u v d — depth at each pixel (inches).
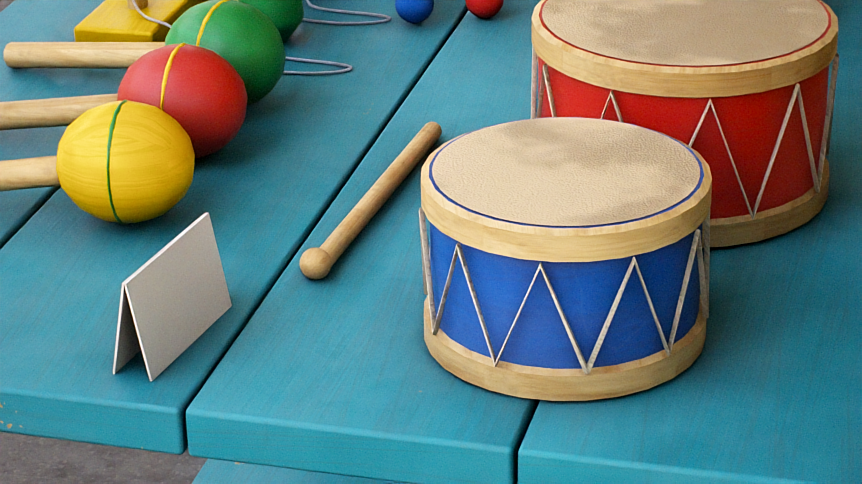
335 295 48.52
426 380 45.07
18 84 60.08
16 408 45.22
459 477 43.19
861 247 50.19
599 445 42.70
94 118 50.81
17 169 51.88
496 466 42.87
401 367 45.57
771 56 48.87
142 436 44.70
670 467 41.96
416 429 43.34
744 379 44.88
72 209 52.81
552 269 43.02
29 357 46.26
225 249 50.71
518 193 44.05
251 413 44.00
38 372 45.68
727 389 44.53
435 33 62.97
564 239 42.55
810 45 49.50
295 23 61.97
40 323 47.62
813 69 49.51
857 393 44.27
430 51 61.71
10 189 52.20
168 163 50.64
